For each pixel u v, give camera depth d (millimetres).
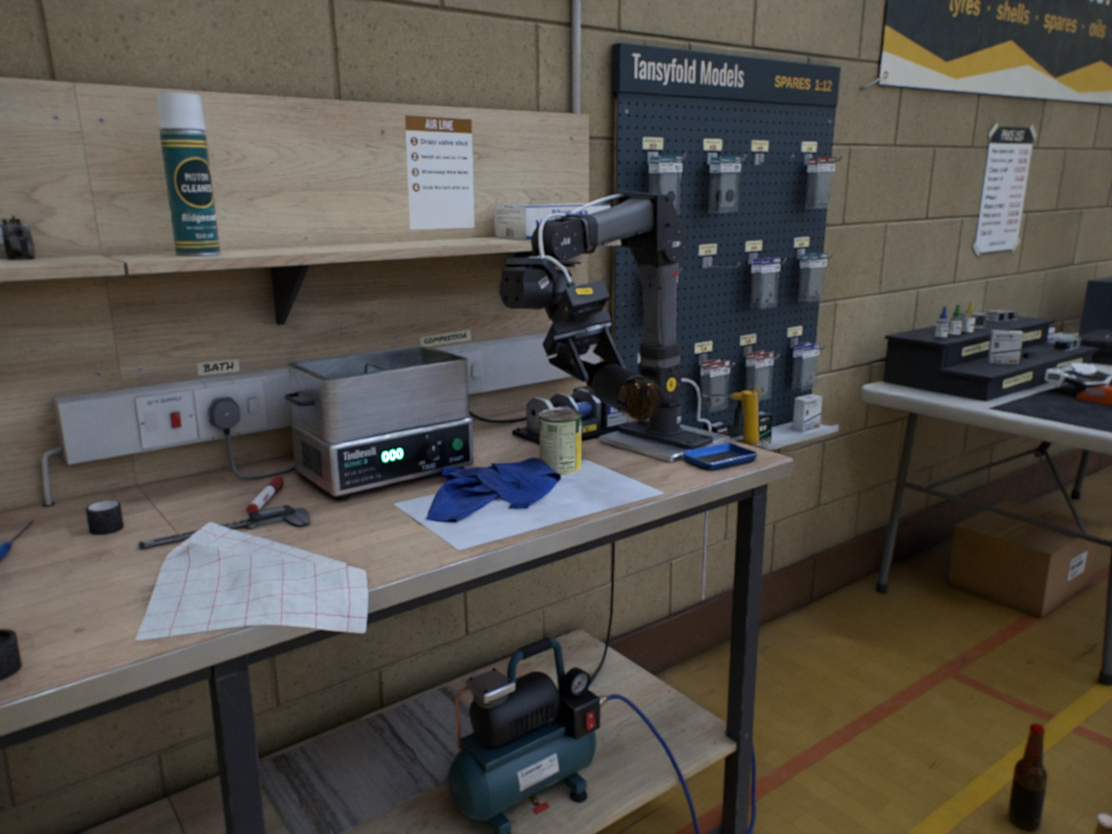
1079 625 2678
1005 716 2227
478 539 1215
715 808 1900
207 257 1299
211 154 1414
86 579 1108
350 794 1592
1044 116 3094
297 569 1110
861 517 2938
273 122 1463
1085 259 3552
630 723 1794
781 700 2291
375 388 1352
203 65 1400
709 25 2043
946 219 2863
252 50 1440
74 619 1007
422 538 1222
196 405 1434
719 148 2109
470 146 1699
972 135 2839
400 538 1223
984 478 3435
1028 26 2882
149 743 1586
